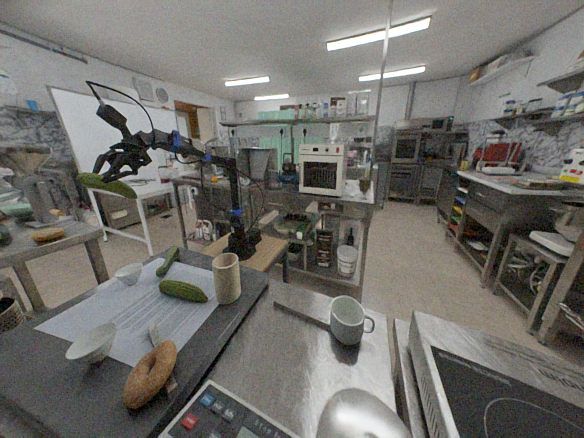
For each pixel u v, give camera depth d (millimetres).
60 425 363
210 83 4678
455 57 3439
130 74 4012
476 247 2580
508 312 1938
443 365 371
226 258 612
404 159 4672
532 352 411
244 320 572
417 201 4754
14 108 2839
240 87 4980
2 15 2750
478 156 3189
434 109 4749
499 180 2171
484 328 1767
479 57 3559
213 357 463
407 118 4787
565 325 1570
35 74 3087
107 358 450
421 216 4135
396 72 3841
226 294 564
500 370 376
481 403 327
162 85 4562
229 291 566
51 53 3195
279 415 381
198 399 367
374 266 2541
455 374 359
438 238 3247
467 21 2416
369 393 257
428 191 5072
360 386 424
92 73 3551
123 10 2195
